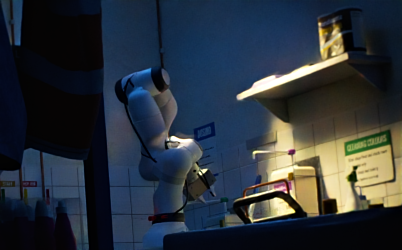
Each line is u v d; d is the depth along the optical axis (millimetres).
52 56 2511
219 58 6006
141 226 6286
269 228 2278
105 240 2603
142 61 6440
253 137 5745
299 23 5420
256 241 2285
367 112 5004
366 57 4795
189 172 4866
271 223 2283
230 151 5918
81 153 2495
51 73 2498
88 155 2633
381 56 4836
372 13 4972
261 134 5686
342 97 5152
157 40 6506
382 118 4920
